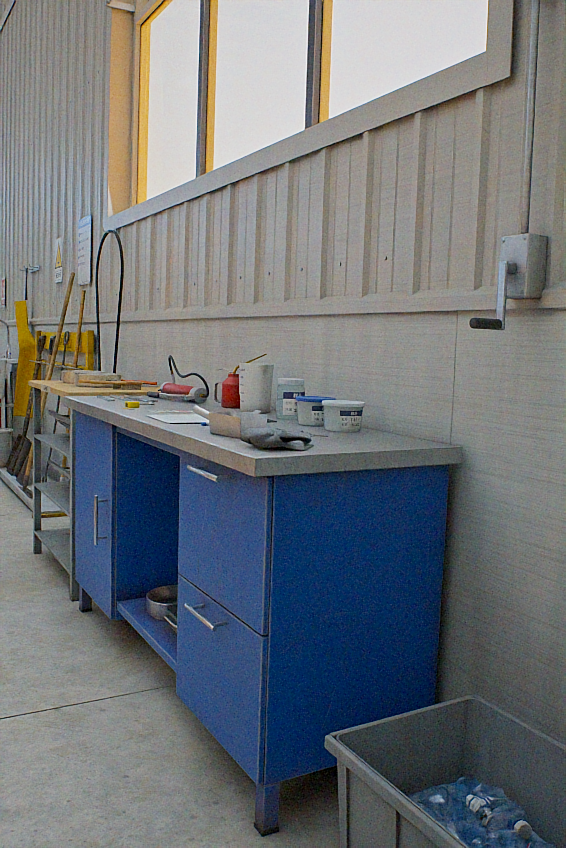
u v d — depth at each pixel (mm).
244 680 1647
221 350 2966
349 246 2210
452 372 1817
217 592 1762
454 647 1830
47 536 3591
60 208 5325
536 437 1594
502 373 1675
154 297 3663
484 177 1720
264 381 2410
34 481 3665
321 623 1640
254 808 1726
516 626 1653
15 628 2749
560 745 1439
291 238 2502
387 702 1760
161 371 3556
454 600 1827
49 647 2593
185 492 1920
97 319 4326
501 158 1680
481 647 1749
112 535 2511
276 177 2579
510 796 1533
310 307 2356
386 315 2039
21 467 5417
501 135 1676
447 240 1843
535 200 1598
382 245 2071
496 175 1693
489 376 1710
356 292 2185
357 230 2173
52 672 2398
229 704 1719
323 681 1660
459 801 1633
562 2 1499
